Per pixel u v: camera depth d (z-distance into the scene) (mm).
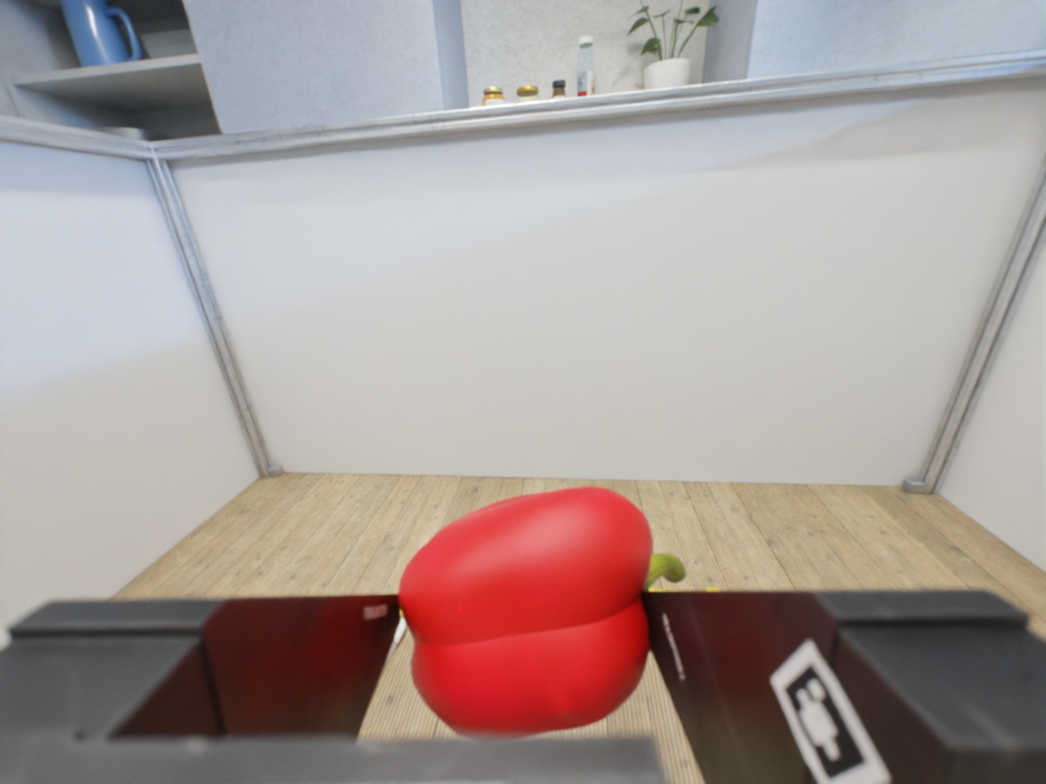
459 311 615
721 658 82
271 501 698
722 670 81
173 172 586
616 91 1225
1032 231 472
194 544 608
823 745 54
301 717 75
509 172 533
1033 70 419
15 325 435
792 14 859
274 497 708
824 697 54
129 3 1158
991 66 425
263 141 541
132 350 550
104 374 517
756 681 70
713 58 1100
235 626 58
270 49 974
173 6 1185
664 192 520
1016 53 415
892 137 470
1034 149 459
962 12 833
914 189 487
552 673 107
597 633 112
